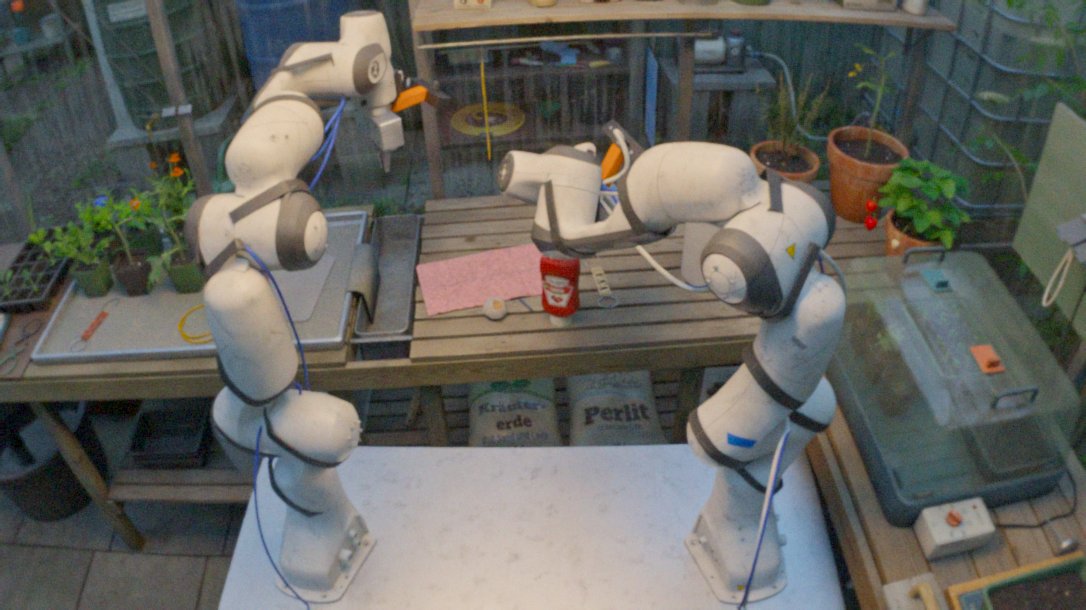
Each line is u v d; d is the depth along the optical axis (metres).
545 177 1.209
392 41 3.774
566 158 1.192
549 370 1.602
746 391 1.050
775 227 0.895
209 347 1.561
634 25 3.270
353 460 1.533
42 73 5.687
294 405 1.132
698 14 1.538
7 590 1.919
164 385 1.576
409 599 1.281
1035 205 1.346
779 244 0.888
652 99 1.677
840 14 1.548
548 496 1.449
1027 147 2.363
